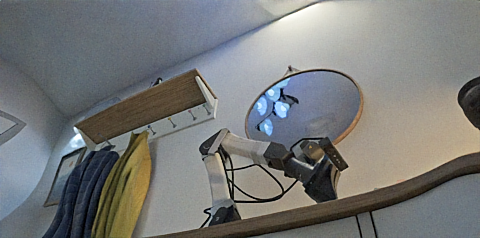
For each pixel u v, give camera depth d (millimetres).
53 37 1967
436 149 761
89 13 1867
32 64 2150
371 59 1192
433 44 1062
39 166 2116
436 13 1194
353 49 1300
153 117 1635
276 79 1418
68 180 1452
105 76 2308
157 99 1533
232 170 749
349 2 1649
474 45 946
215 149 864
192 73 1405
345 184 846
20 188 1918
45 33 1931
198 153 1284
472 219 305
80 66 2221
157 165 1366
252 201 710
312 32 1586
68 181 1446
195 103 1552
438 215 324
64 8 1789
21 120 2058
